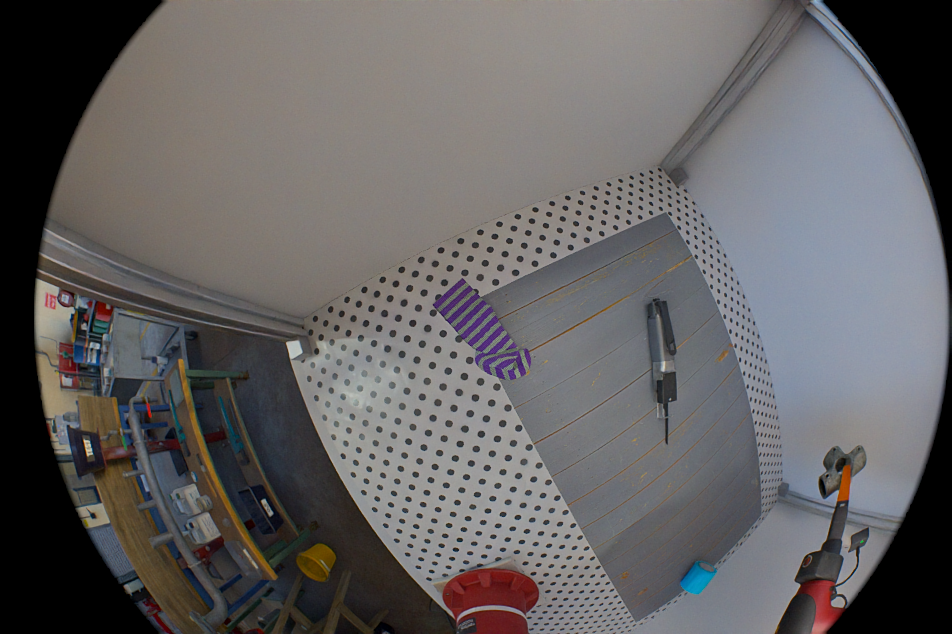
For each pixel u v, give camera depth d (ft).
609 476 1.391
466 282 1.572
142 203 0.209
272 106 0.360
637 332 1.555
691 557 1.223
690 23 0.378
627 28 0.470
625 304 1.584
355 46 0.345
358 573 3.208
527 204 1.662
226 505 1.771
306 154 0.577
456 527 1.313
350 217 0.975
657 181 1.794
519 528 1.322
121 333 1.367
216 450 3.435
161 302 0.418
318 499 3.505
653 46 0.555
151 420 3.183
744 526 1.246
